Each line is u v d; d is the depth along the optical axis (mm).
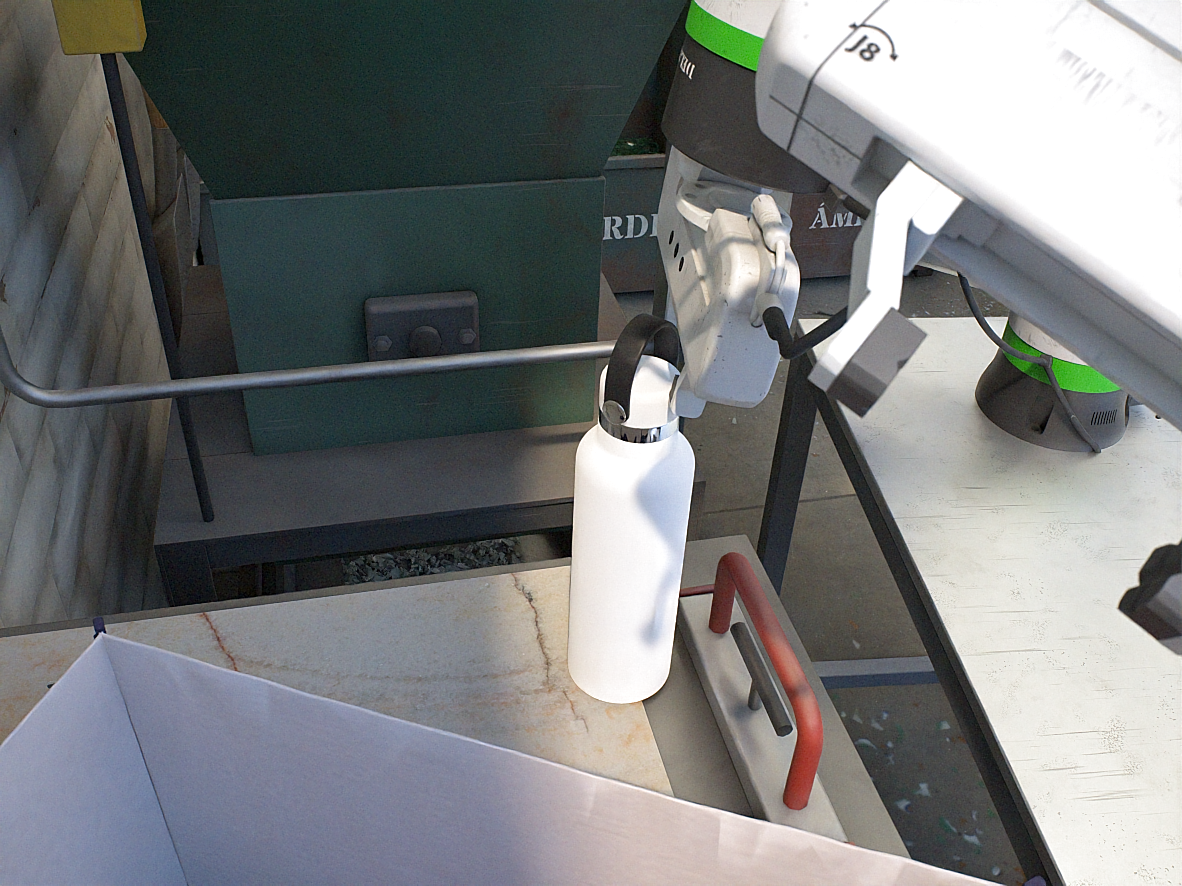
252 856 529
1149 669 855
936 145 221
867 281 222
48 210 1228
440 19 959
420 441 1277
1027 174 218
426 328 1154
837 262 2830
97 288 1433
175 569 1143
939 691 1785
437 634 796
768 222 502
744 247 510
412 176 1089
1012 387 1098
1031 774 771
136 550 1509
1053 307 243
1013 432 1103
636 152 3163
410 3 941
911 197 225
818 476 2233
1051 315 242
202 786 504
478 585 838
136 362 1647
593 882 451
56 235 1253
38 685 742
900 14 228
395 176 1085
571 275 1196
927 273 2955
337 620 803
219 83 963
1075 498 1027
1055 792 759
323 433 1245
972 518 997
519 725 733
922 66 225
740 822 397
